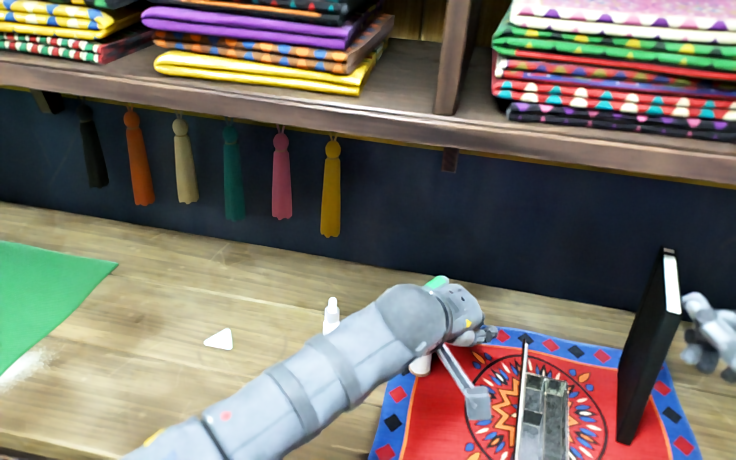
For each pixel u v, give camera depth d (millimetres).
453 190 999
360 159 1011
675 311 682
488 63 793
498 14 835
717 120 585
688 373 907
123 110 1074
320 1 621
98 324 937
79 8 693
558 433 793
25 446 772
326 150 957
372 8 752
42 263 1064
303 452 753
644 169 591
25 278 1026
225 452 483
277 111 653
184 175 1041
